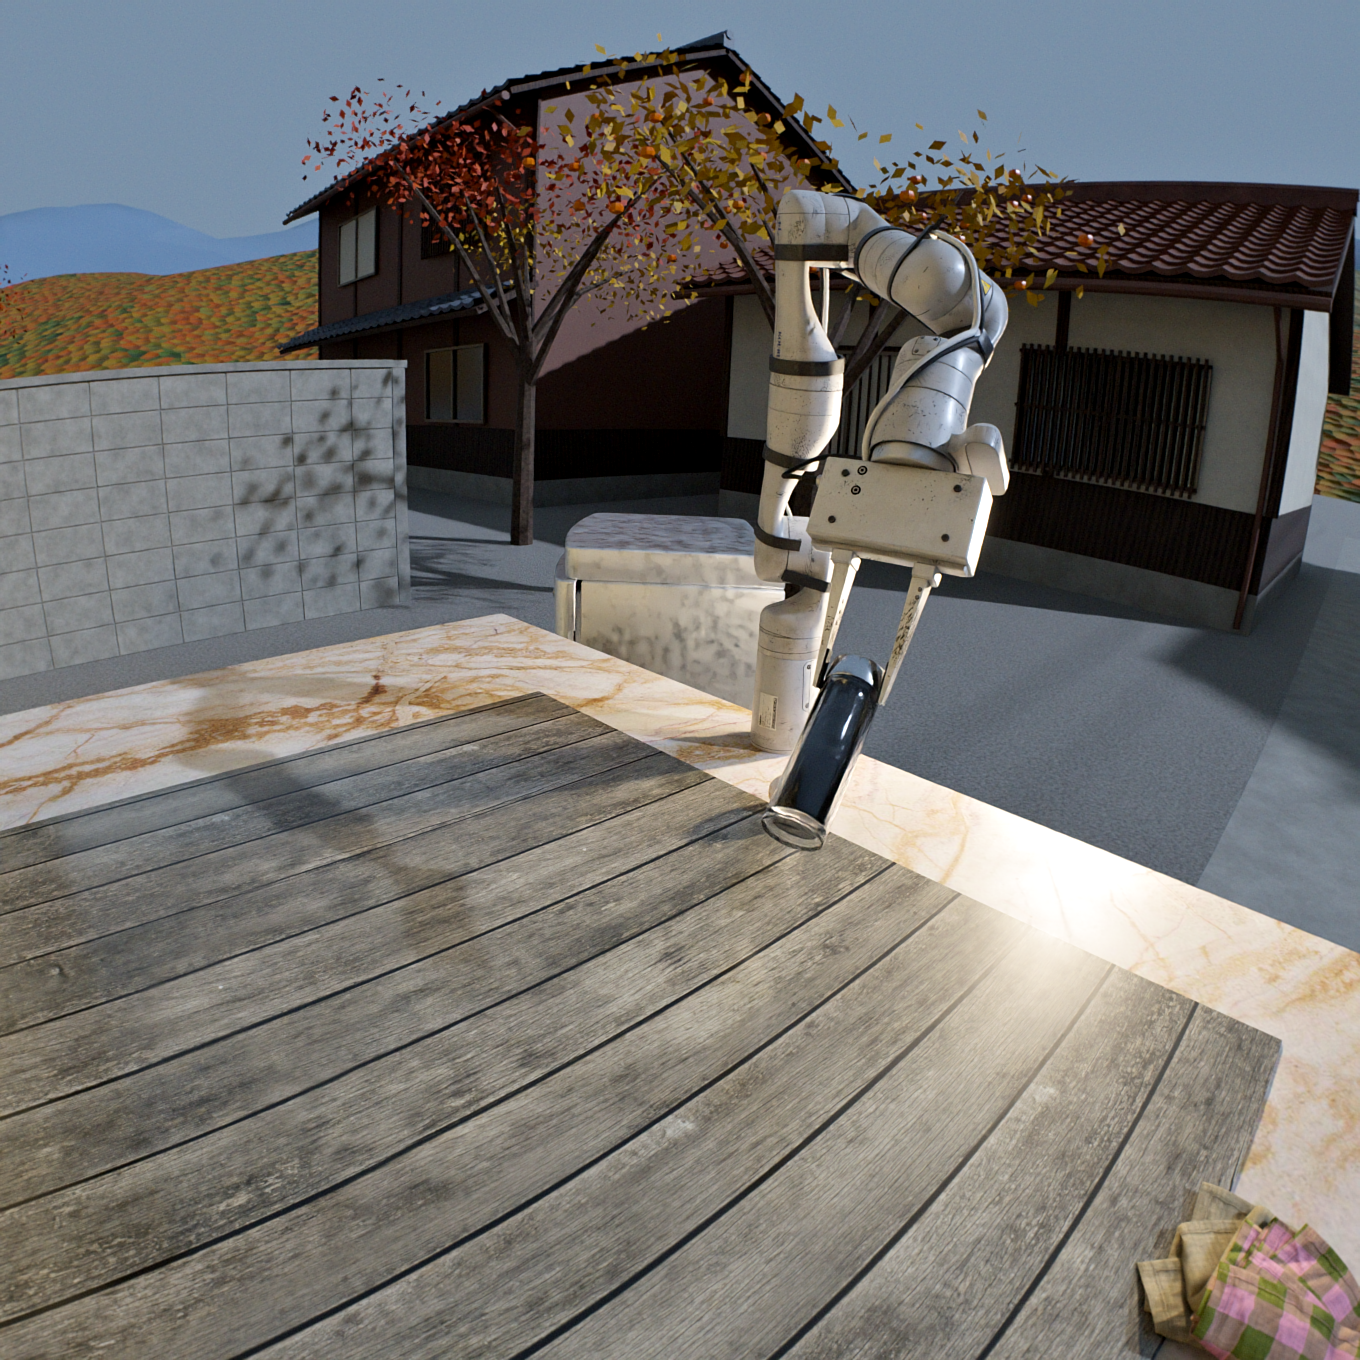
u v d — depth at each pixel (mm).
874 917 764
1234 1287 331
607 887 808
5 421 3400
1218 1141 466
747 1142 508
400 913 746
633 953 708
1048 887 812
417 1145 492
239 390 4237
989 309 612
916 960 699
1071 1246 406
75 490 3774
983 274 608
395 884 792
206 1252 387
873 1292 393
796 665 1086
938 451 590
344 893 770
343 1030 591
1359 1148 430
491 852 861
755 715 1145
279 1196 437
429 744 1119
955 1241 422
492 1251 419
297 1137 485
